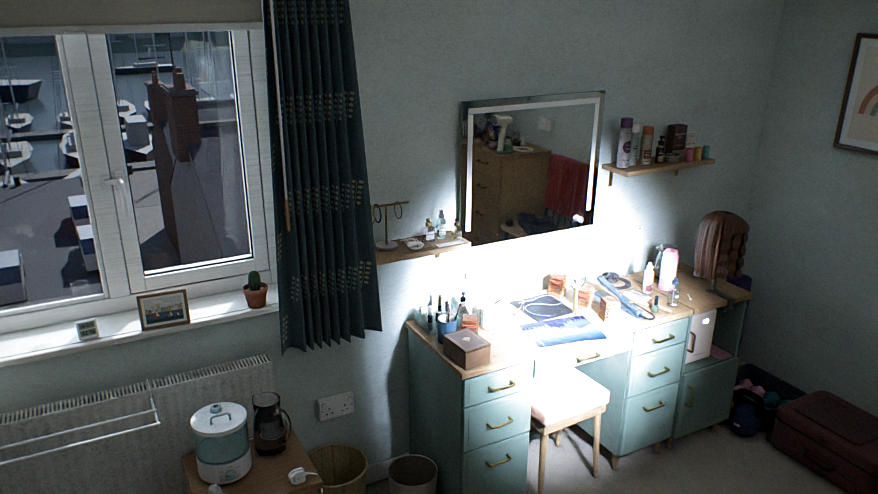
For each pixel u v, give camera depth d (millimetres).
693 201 3509
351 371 2868
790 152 3450
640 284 3263
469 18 2600
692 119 3318
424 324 2869
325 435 2912
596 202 3202
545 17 2753
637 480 3131
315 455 2869
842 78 3159
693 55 3188
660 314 2969
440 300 2871
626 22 2948
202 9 2238
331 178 2383
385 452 3095
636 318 2926
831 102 3223
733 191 3629
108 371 2394
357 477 2704
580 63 2905
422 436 2970
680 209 3483
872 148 3079
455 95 2678
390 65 2514
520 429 2750
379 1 2418
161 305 2402
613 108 3067
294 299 2445
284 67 2211
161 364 2475
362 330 2564
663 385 3095
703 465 3231
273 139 2285
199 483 2344
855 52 3063
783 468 3215
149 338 2424
